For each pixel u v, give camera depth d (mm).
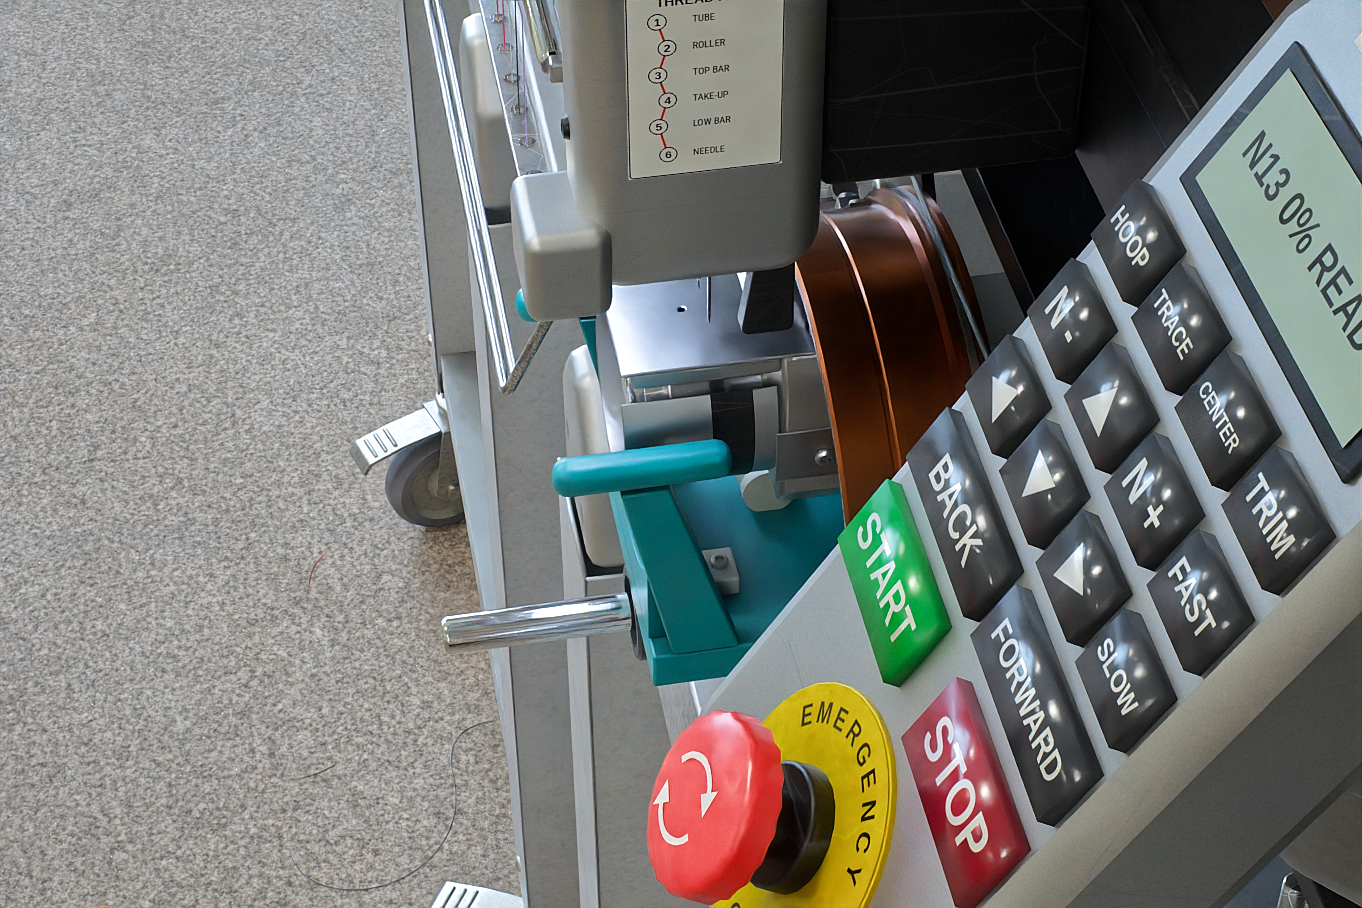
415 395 2342
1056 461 403
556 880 1663
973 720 402
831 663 444
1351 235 364
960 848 394
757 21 581
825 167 653
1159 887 385
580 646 1184
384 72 2721
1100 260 415
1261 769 370
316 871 1945
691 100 592
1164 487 379
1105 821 375
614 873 1262
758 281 661
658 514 725
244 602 2152
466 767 2019
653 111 592
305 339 2401
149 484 2258
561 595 1493
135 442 2298
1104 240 410
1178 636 367
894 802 416
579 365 1092
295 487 2254
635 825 1241
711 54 585
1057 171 748
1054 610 392
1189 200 400
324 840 1966
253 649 2113
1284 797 376
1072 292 413
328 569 2180
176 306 2438
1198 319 384
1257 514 361
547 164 642
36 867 1949
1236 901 882
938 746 406
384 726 2050
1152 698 367
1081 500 398
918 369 716
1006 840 385
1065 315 413
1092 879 380
